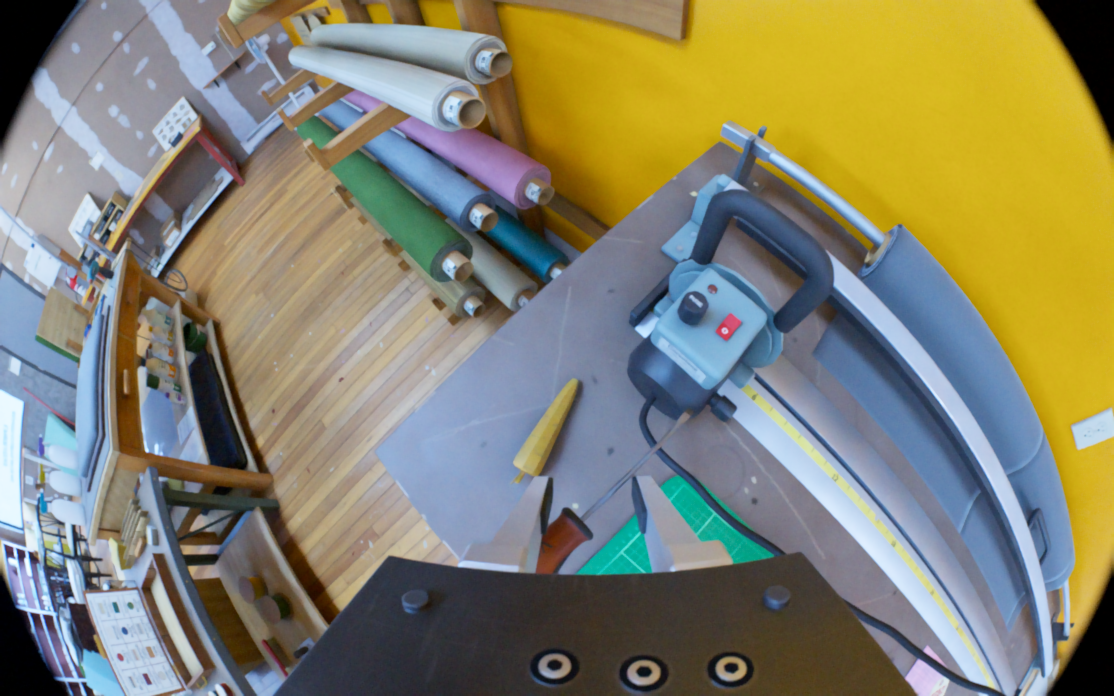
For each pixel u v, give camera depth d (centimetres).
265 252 182.8
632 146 72.8
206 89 156.9
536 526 11.4
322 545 120.6
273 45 179.7
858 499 32.5
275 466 134.2
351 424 137.2
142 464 63.7
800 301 24.4
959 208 24.8
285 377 149.0
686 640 5.0
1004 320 24.9
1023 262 17.9
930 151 24.1
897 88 22.2
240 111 203.7
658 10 38.0
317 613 96.6
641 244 47.9
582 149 86.9
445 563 115.7
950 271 31.6
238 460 120.0
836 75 28.4
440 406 43.2
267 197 205.8
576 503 38.0
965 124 16.7
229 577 101.4
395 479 40.7
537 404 42.1
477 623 5.7
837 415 36.9
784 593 5.5
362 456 132.1
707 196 41.5
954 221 26.7
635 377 34.3
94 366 56.3
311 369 148.4
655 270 46.3
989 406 24.4
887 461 34.0
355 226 175.3
